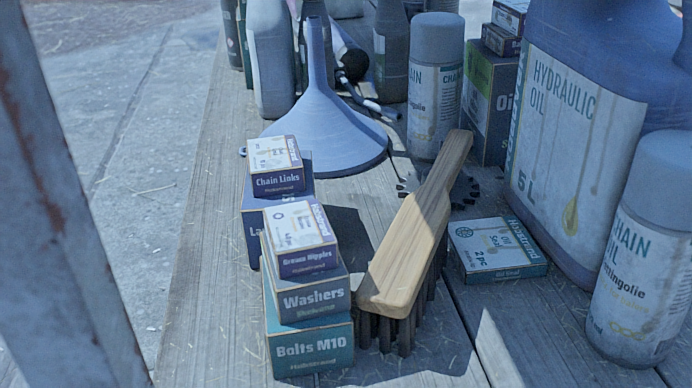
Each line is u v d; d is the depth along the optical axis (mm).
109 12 2318
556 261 508
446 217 484
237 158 727
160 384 418
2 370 688
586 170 441
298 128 692
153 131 1279
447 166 554
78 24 2167
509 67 611
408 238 455
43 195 194
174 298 501
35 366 234
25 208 193
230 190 658
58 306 218
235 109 866
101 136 1268
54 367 236
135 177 1097
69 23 2189
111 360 243
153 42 1905
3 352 712
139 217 974
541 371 415
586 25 430
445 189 518
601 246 449
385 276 416
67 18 2264
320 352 409
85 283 224
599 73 405
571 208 470
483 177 661
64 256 207
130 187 1064
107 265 252
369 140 704
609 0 434
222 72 1017
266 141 546
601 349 419
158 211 988
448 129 669
